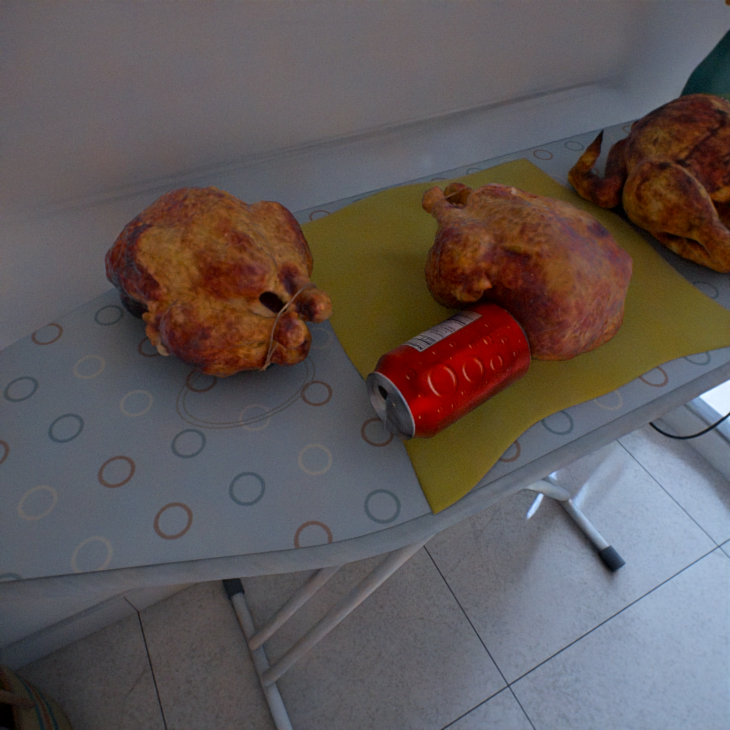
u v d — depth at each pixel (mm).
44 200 487
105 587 329
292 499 359
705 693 1044
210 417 400
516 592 1158
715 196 497
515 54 618
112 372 426
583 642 1097
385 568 872
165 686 1030
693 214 471
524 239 379
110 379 421
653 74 749
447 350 356
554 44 634
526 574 1184
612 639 1102
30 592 324
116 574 327
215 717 1000
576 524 1262
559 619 1125
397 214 573
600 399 419
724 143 486
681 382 432
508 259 386
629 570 1195
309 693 1028
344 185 632
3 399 406
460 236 393
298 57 506
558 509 1285
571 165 648
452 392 349
